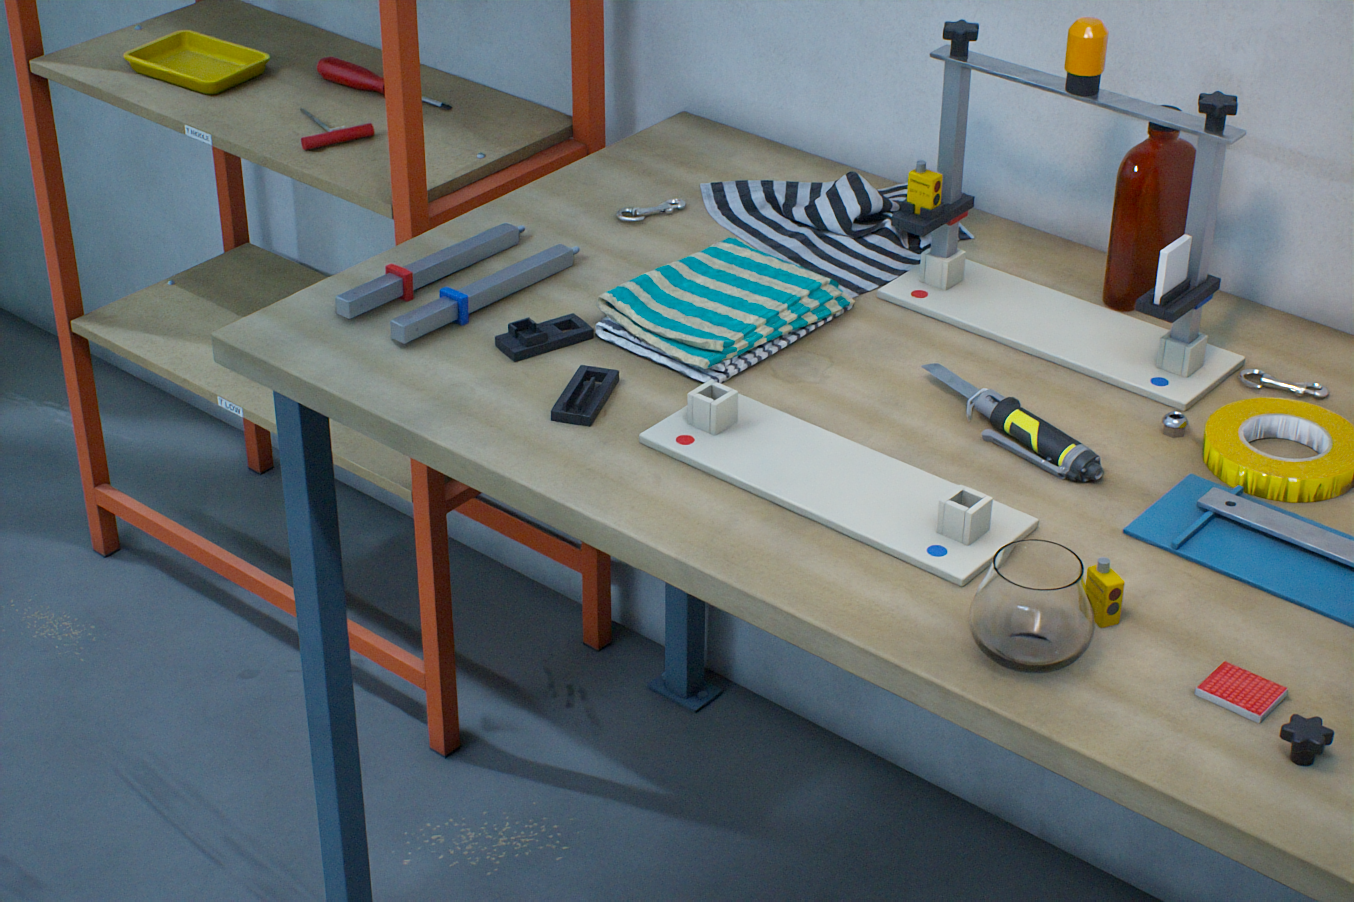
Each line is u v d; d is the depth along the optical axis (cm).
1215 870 267.2
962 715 175.7
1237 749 168.9
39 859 281.2
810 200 249.8
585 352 221.4
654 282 225.6
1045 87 212.4
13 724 304.2
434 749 299.2
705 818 288.0
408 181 253.3
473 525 338.2
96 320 316.5
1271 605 184.9
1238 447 201.4
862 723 298.3
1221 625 182.5
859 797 291.6
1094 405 212.7
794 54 258.3
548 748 300.0
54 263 312.4
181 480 357.2
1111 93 210.8
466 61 296.1
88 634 321.9
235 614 326.1
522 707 307.6
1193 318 213.1
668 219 247.2
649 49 273.2
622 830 286.0
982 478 201.6
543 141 274.4
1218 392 214.8
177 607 327.6
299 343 222.9
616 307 221.1
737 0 260.6
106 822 287.2
